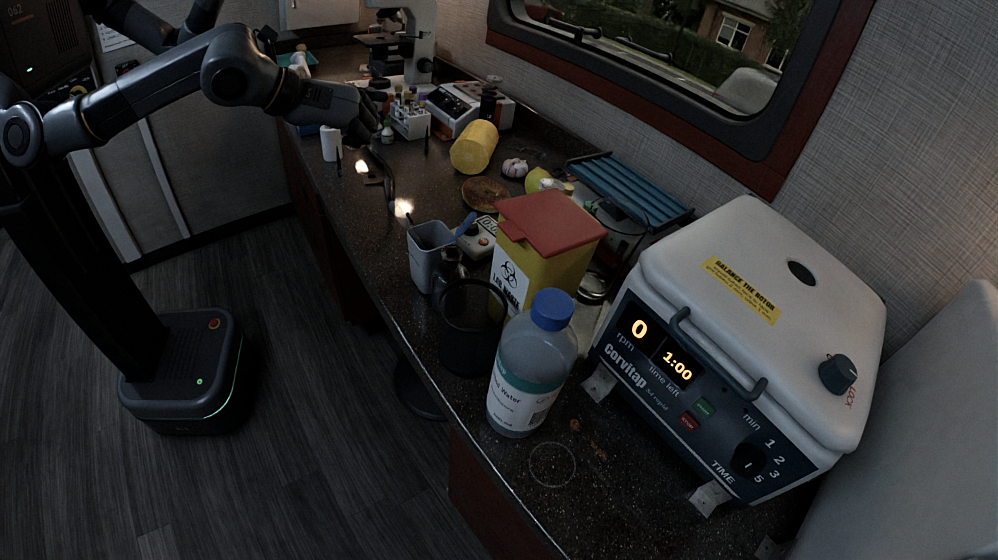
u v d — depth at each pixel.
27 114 0.209
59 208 0.506
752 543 0.350
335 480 1.052
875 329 0.366
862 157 0.458
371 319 1.428
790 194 0.581
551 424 0.438
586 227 0.418
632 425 0.454
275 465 1.025
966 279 0.363
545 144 0.982
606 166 0.737
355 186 0.704
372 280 0.545
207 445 0.988
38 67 0.292
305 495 0.988
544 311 0.292
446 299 0.446
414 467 1.150
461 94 0.926
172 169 1.280
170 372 0.904
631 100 0.768
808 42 0.450
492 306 0.471
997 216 0.302
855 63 0.411
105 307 0.682
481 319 0.498
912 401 0.310
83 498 0.660
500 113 0.934
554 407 0.456
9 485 0.514
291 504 0.953
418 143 0.869
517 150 0.924
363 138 0.494
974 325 0.265
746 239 0.441
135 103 0.304
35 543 0.460
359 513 0.997
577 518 0.360
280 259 1.664
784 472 0.298
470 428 0.416
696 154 0.704
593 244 0.420
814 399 0.274
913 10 0.306
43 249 0.462
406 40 0.891
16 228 0.397
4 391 0.704
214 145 1.373
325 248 1.123
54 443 0.717
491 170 0.832
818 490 0.371
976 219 0.332
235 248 1.646
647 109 0.746
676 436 0.407
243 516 0.873
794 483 0.298
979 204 0.322
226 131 1.378
